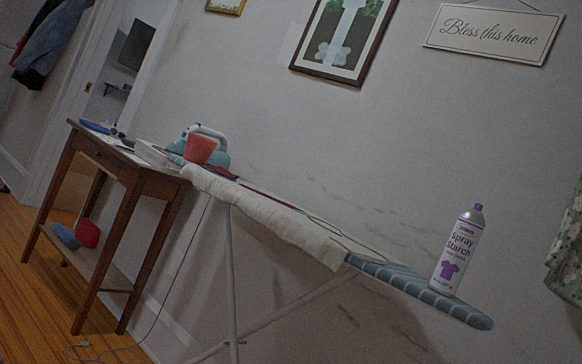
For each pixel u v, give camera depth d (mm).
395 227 1553
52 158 3384
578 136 1284
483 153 1432
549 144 1324
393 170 1607
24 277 2340
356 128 1742
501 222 1354
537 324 1239
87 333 2090
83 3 3355
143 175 1994
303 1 2076
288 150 1923
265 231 1897
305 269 1734
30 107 3710
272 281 1815
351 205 1677
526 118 1379
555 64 1364
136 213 2480
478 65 1508
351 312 1579
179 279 2149
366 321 1538
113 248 2013
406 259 1503
